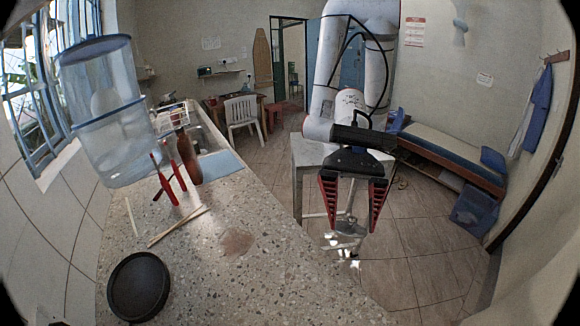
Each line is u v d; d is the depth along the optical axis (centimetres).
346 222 31.4
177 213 47.4
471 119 153.1
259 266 34.7
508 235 71.2
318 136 52.3
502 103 112.3
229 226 44.2
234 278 32.1
